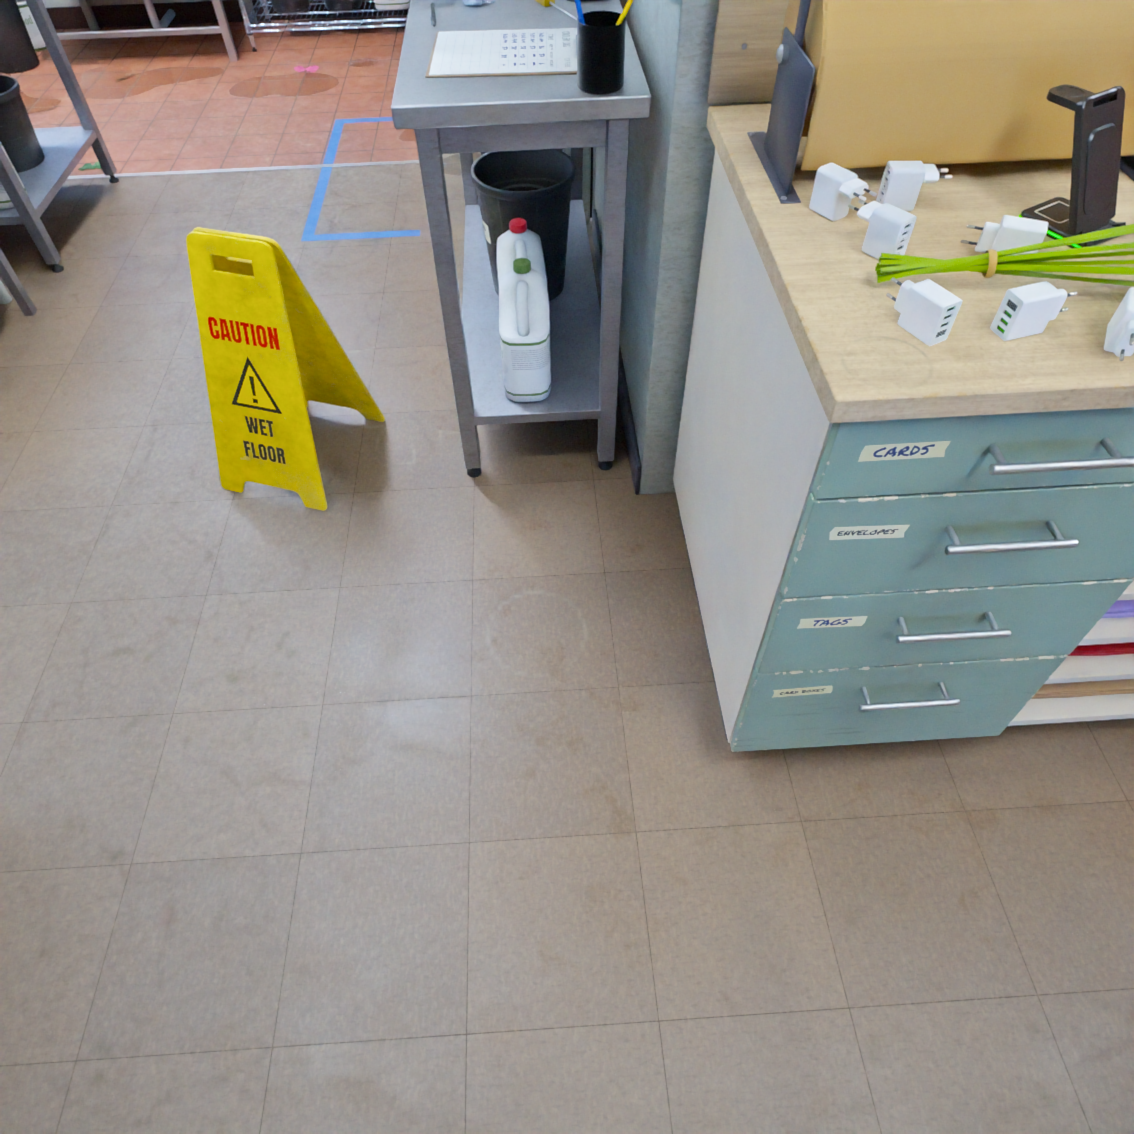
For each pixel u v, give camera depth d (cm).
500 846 144.9
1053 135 104.7
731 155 115.6
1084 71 99.2
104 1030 127.5
